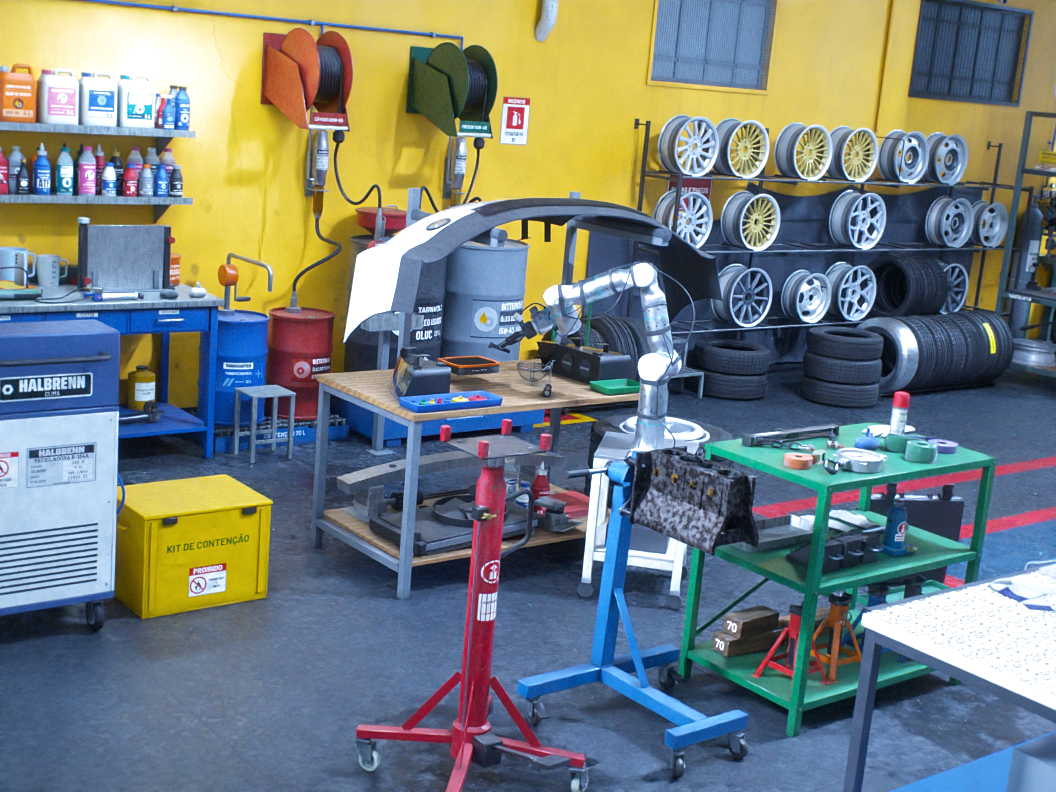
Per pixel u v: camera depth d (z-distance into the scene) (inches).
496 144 370.99
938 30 468.58
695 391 421.22
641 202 399.21
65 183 295.51
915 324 436.03
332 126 317.66
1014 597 169.15
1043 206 522.04
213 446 316.16
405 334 260.63
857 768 162.74
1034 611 165.40
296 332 326.25
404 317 259.74
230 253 321.10
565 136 384.24
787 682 207.20
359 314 239.07
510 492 268.54
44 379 200.79
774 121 431.73
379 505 254.26
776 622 219.25
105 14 301.99
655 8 392.91
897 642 156.94
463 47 358.27
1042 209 522.43
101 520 210.78
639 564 244.70
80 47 300.33
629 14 388.41
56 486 205.38
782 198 440.66
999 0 478.73
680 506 186.53
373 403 241.10
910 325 435.46
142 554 220.30
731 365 412.15
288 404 329.95
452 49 338.56
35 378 199.97
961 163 469.38
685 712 191.62
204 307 302.51
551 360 274.04
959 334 445.00
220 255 330.35
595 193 395.05
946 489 262.63
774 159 423.84
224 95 322.29
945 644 152.87
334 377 253.77
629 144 398.65
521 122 374.15
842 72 445.32
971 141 492.82
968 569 220.09
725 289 417.44
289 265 341.88
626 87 393.44
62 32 297.39
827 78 441.77
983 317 458.35
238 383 318.62
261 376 322.67
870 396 418.86
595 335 377.57
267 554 233.36
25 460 201.73
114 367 206.76
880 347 418.36
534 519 255.04
